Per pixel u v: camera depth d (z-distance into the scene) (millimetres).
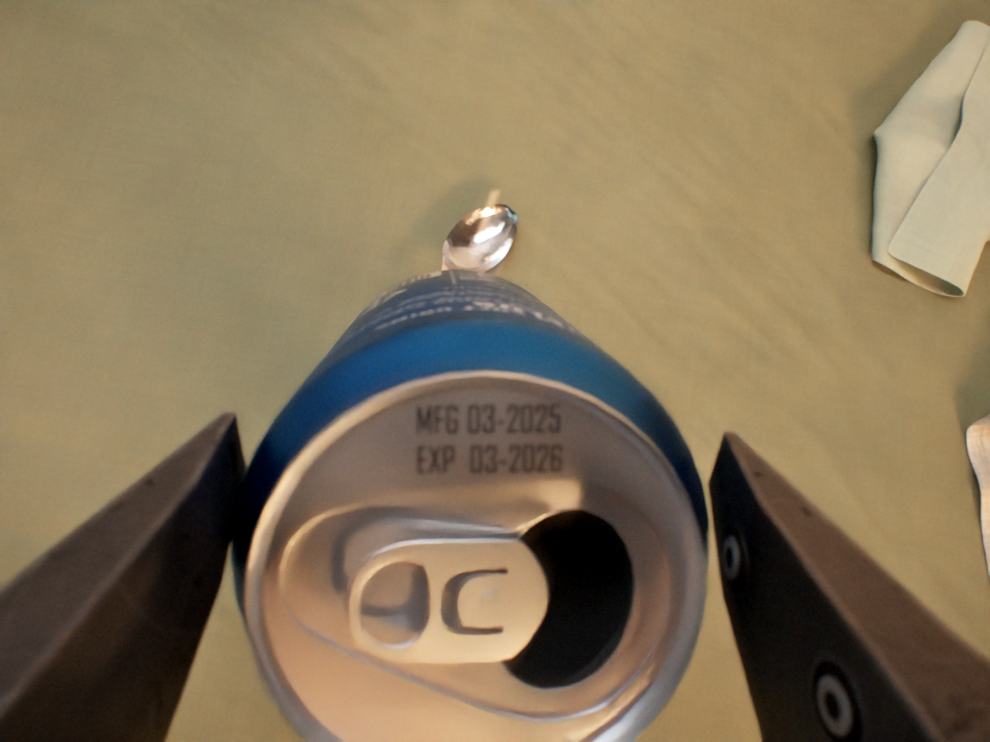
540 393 92
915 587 384
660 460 93
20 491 349
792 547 85
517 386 91
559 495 95
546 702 100
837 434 397
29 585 73
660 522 96
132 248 378
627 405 98
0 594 72
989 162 414
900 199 415
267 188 392
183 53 402
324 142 400
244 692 342
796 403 398
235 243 384
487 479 93
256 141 396
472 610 94
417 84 413
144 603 81
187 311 374
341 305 383
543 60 424
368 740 98
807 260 416
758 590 93
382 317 124
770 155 427
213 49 405
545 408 92
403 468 92
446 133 409
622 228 408
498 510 94
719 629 369
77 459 355
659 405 103
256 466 99
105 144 388
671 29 437
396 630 96
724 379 396
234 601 349
